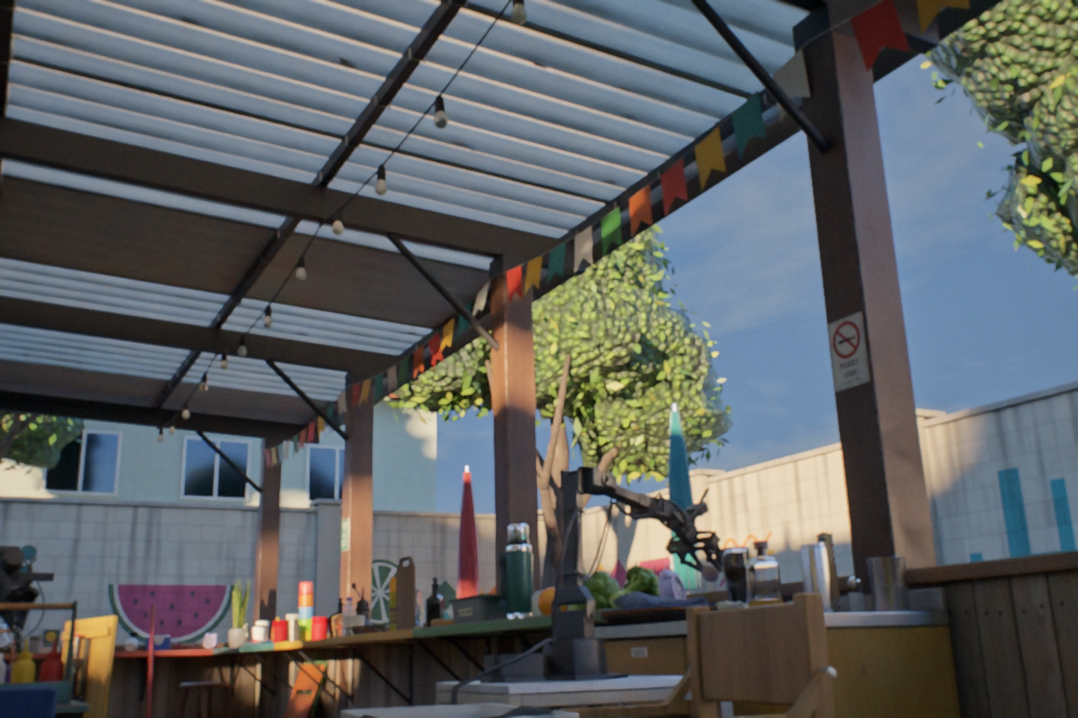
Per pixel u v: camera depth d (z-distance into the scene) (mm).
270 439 8156
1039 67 8705
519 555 3736
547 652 2176
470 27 3385
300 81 3663
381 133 4066
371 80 3711
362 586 6023
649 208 3529
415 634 3988
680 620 2515
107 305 5877
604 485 2327
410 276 5479
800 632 1336
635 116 3883
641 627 2543
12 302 5569
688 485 7625
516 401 4421
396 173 4323
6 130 3763
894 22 2637
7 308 5550
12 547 3298
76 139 3873
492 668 2090
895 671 2180
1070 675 2050
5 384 7485
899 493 2518
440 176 4369
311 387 7528
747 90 3710
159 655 7032
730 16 3291
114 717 7168
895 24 2635
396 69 3529
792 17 3344
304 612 6117
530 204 4597
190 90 3757
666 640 2468
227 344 6057
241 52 3526
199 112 3914
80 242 5061
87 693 5693
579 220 4824
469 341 6342
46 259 5278
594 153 4164
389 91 3602
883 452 2529
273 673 7250
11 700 2668
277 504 8055
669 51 3523
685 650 2399
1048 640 2100
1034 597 2137
